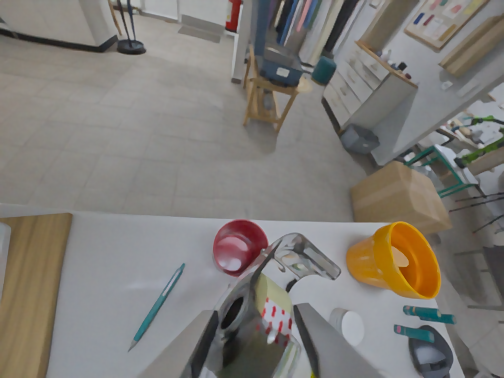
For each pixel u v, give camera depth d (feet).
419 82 4.977
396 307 1.057
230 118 5.399
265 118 5.221
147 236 0.842
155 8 7.930
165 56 6.323
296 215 4.191
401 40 5.533
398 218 3.510
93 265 0.698
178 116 4.736
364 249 0.973
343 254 1.157
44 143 3.089
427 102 4.759
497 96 9.529
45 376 0.457
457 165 4.901
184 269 0.819
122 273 0.723
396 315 1.025
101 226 0.791
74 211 0.779
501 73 3.090
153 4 7.759
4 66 3.699
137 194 3.245
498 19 3.029
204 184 3.846
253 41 3.506
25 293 0.529
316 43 9.047
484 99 10.228
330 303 0.948
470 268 5.430
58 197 2.712
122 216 0.850
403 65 5.177
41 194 2.625
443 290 4.415
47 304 0.541
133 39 5.980
